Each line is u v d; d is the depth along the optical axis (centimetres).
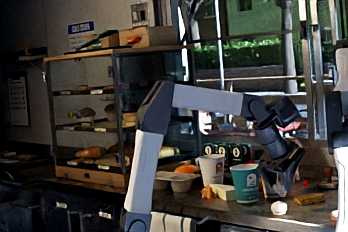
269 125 158.1
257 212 174.8
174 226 190.0
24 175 297.1
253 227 174.4
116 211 219.7
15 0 358.5
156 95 148.8
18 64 363.4
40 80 346.4
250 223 173.3
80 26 311.3
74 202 239.7
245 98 156.1
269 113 160.3
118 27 289.1
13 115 369.5
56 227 252.4
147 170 151.3
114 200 219.8
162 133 150.9
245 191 183.2
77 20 313.1
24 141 368.2
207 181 208.5
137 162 150.8
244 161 226.6
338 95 118.7
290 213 170.3
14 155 353.6
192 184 214.0
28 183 279.1
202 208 187.0
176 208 195.7
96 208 228.9
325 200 180.1
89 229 234.1
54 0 327.1
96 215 229.4
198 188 215.0
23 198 271.9
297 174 208.1
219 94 155.2
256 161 227.6
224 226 181.0
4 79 376.0
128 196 152.1
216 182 208.0
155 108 148.8
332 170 195.0
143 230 150.0
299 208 174.8
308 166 217.0
